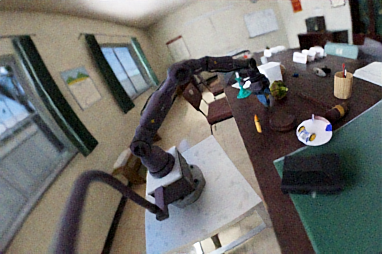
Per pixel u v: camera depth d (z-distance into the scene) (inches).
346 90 15.86
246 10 148.70
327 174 8.99
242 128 22.23
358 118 12.77
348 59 27.31
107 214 39.03
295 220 8.36
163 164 17.89
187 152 32.07
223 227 15.28
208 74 192.48
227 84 45.71
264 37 170.76
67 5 31.24
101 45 70.10
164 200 14.26
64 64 37.99
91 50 54.09
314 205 8.56
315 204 8.58
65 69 38.62
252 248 24.50
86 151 40.02
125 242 32.70
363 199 6.42
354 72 21.19
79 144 37.78
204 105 118.61
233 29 162.11
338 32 72.42
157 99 14.78
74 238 2.06
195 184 20.75
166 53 168.40
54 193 21.82
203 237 14.58
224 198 18.52
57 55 33.59
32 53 18.83
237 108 28.62
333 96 18.65
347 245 4.66
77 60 46.53
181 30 154.99
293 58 44.62
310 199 9.17
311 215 8.01
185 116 115.21
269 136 18.19
